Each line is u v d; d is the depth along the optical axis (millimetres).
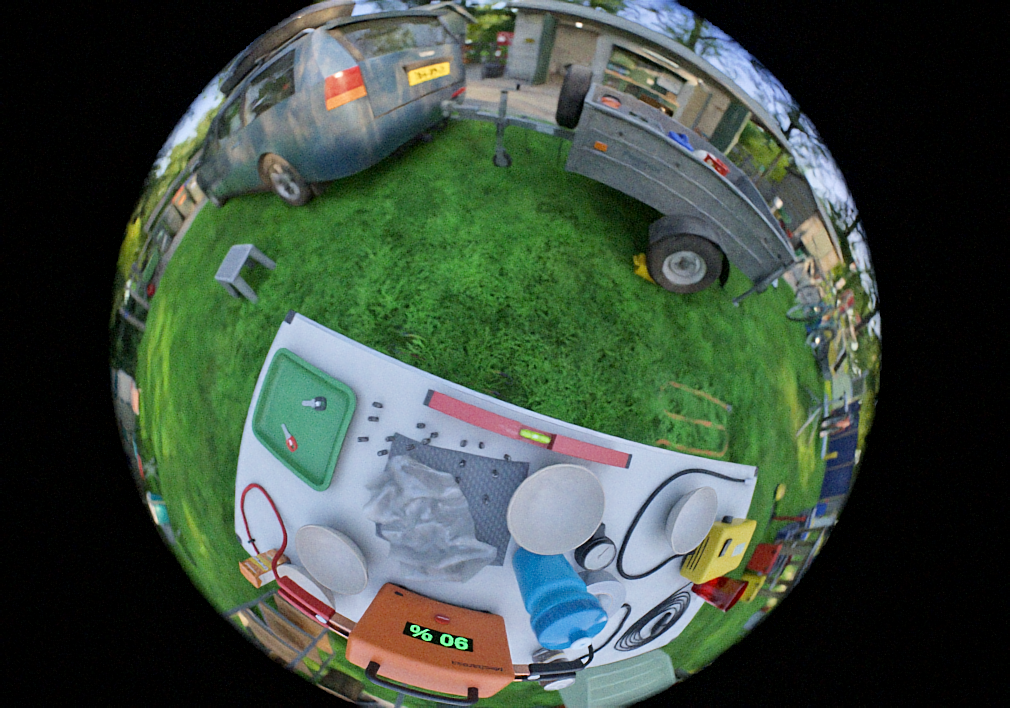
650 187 874
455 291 1160
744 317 1303
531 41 2100
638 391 1050
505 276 1209
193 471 558
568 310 1165
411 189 1413
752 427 990
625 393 1051
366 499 278
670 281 1205
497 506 291
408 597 199
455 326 1061
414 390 339
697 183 696
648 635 156
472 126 1807
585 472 265
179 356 838
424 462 306
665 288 1270
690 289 1163
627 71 2115
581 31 2377
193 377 828
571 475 285
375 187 1438
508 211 1348
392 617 142
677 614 170
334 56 330
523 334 1114
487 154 1613
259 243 1262
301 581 177
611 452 276
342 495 275
